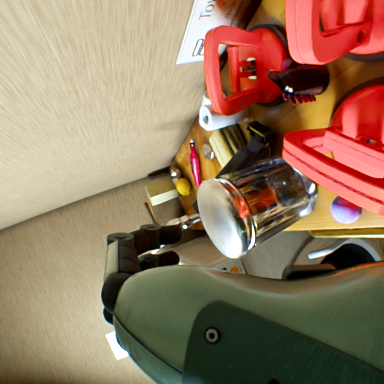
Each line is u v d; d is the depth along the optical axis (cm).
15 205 70.4
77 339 94.1
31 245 96.7
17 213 80.8
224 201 25.3
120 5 20.3
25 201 71.3
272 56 24.6
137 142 64.4
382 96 15.6
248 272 56.1
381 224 21.1
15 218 86.5
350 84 19.3
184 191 86.2
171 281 5.2
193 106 54.6
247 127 34.8
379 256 62.4
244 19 28.7
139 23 23.7
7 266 92.1
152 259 12.2
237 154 35.5
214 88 26.3
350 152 17.0
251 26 27.9
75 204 105.3
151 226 12.7
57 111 34.1
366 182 13.0
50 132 39.2
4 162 40.8
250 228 25.7
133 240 10.7
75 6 18.5
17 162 43.6
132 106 43.6
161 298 5.0
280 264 58.6
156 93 42.3
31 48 20.7
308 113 25.8
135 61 30.6
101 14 20.4
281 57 24.0
